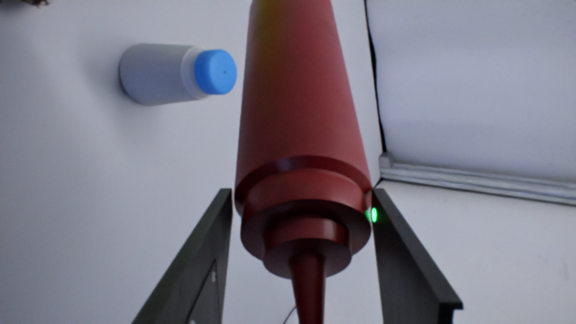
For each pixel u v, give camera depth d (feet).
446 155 2.868
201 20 1.425
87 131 1.130
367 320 2.090
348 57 2.407
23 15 0.964
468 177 2.693
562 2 1.977
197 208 1.522
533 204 2.495
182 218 1.465
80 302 1.176
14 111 0.973
